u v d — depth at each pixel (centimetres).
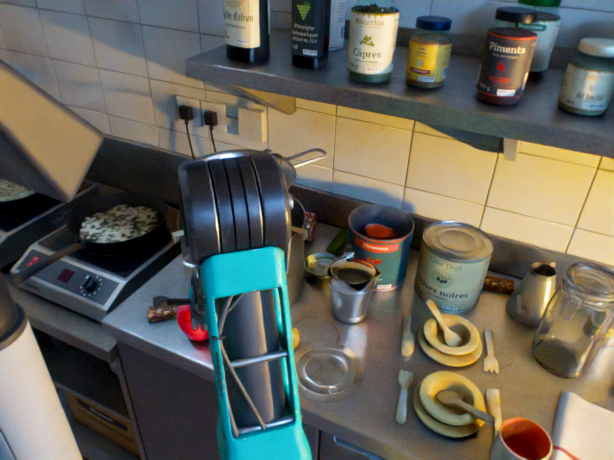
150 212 143.2
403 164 126.7
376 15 81.5
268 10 95.2
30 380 35.5
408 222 122.2
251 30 93.3
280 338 52.0
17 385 34.6
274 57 100.9
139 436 137.1
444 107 80.3
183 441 126.6
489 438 88.7
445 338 104.8
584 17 95.0
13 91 26.1
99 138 31.9
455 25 105.5
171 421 124.0
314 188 141.8
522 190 116.6
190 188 43.3
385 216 126.8
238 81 94.9
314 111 130.6
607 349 107.2
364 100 85.6
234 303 46.7
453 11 104.3
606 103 76.3
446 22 81.3
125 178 174.5
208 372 101.1
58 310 126.4
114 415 142.4
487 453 86.3
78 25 151.3
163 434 129.7
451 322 108.3
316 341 106.8
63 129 29.4
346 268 107.2
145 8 137.6
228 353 49.1
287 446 49.6
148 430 132.5
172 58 142.0
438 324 107.9
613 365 103.5
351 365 101.4
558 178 111.7
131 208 145.9
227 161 46.2
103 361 156.1
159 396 120.3
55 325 122.1
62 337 122.5
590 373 101.6
